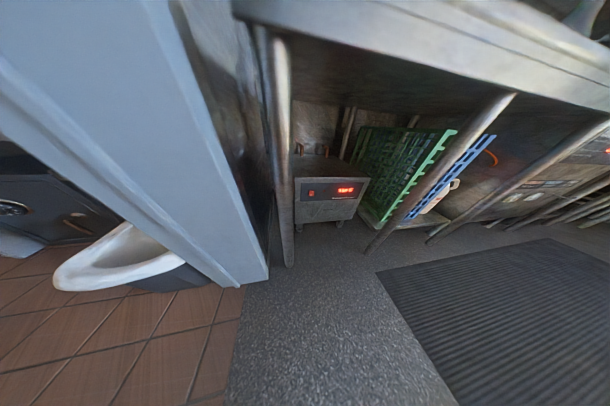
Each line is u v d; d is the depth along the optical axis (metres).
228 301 0.487
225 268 0.415
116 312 0.435
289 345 0.403
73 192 0.478
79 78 0.115
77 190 0.482
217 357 0.371
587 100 0.260
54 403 0.296
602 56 0.208
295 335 0.423
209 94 0.188
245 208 0.319
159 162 0.173
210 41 0.209
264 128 0.787
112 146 0.152
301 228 0.792
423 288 0.583
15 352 0.351
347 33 0.137
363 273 0.625
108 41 0.106
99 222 0.584
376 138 0.813
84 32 0.101
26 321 0.401
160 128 0.149
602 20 0.644
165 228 0.239
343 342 0.418
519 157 0.527
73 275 0.290
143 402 0.306
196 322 0.430
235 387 0.332
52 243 0.608
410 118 0.924
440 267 0.685
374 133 0.788
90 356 0.355
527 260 0.777
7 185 0.426
